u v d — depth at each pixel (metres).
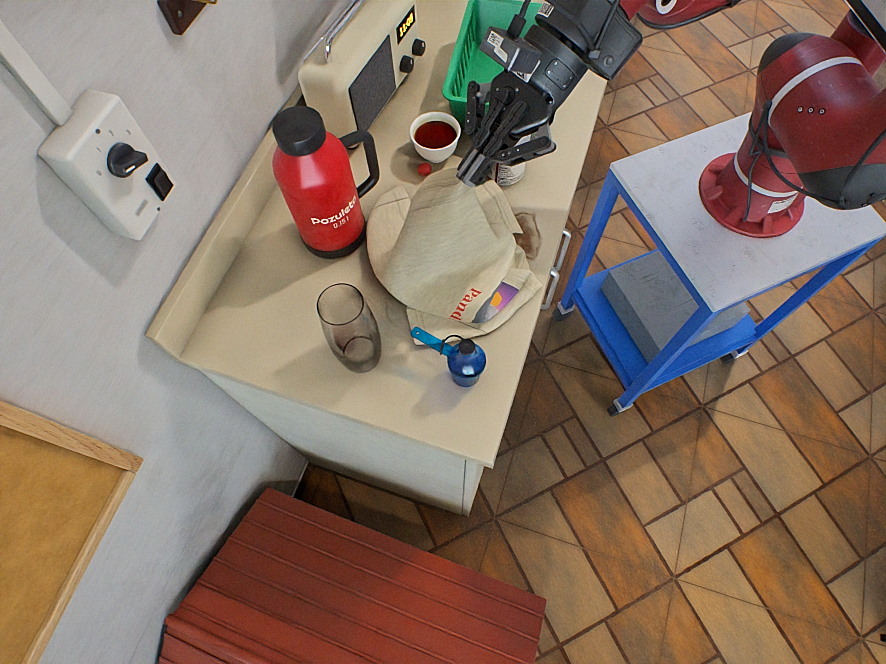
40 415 0.611
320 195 0.713
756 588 1.457
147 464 0.835
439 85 1.002
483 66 1.016
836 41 0.756
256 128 0.859
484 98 0.616
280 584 1.078
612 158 2.068
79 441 0.652
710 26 2.369
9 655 0.639
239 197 0.819
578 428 1.648
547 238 0.861
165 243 0.735
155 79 0.633
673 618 1.432
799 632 1.410
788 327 1.771
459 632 1.061
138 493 0.833
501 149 0.621
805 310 1.795
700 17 0.622
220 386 0.924
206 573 1.070
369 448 0.982
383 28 0.851
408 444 0.829
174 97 0.671
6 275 0.523
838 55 0.729
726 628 1.419
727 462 1.597
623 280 1.488
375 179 0.823
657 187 1.115
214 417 0.993
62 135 0.518
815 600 1.440
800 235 1.063
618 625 1.429
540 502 1.563
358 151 0.940
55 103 0.507
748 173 0.966
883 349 1.733
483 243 0.718
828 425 1.635
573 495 1.569
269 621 1.020
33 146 0.511
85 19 0.523
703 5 0.606
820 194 0.749
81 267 0.610
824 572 1.468
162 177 0.618
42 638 0.677
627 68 2.265
